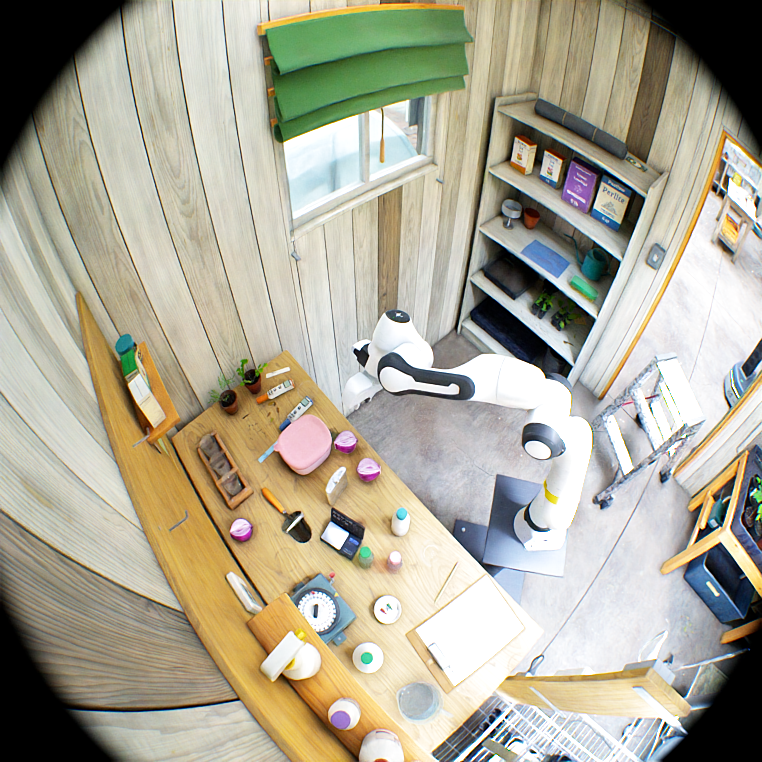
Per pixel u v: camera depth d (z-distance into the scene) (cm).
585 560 203.3
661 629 172.6
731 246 381.3
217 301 132.3
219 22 68.8
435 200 186.7
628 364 280.2
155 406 90.9
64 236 74.1
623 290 205.2
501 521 146.1
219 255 121.6
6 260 33.5
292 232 141.9
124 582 34.1
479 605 114.8
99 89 57.4
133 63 60.0
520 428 250.3
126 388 99.0
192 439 143.9
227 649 48.0
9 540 16.0
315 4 82.4
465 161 183.0
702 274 360.1
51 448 32.5
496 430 249.5
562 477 104.2
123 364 91.2
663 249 166.4
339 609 109.4
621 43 116.1
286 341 172.5
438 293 244.8
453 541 126.8
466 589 117.8
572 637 179.4
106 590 28.5
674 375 180.2
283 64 83.7
